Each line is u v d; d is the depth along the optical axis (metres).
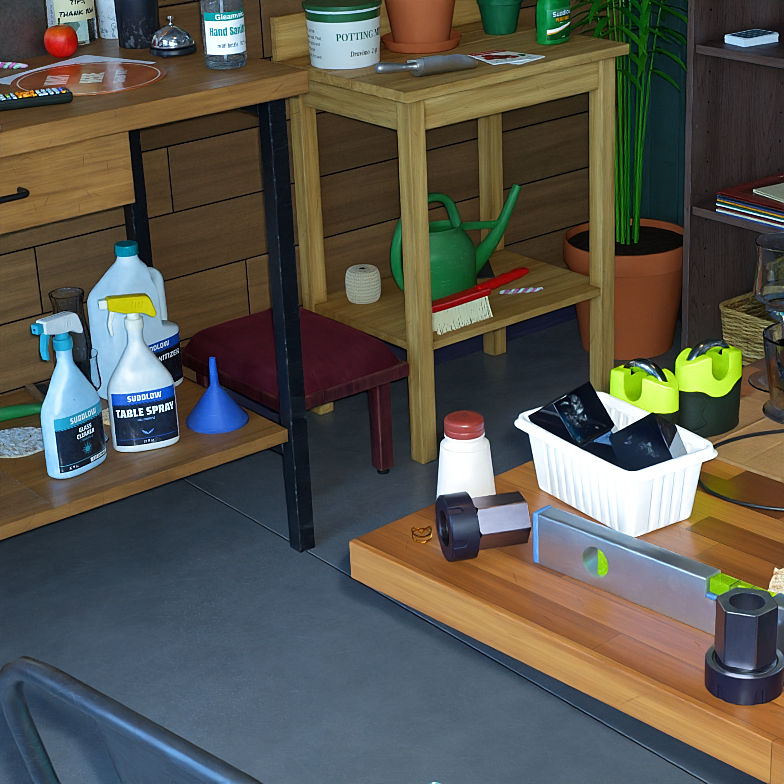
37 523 2.949
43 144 2.720
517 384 4.041
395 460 3.684
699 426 1.874
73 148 2.779
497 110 3.531
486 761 2.664
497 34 3.806
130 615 3.125
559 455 1.734
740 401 1.970
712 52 3.621
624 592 1.574
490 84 3.462
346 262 3.931
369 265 3.831
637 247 4.104
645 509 1.673
